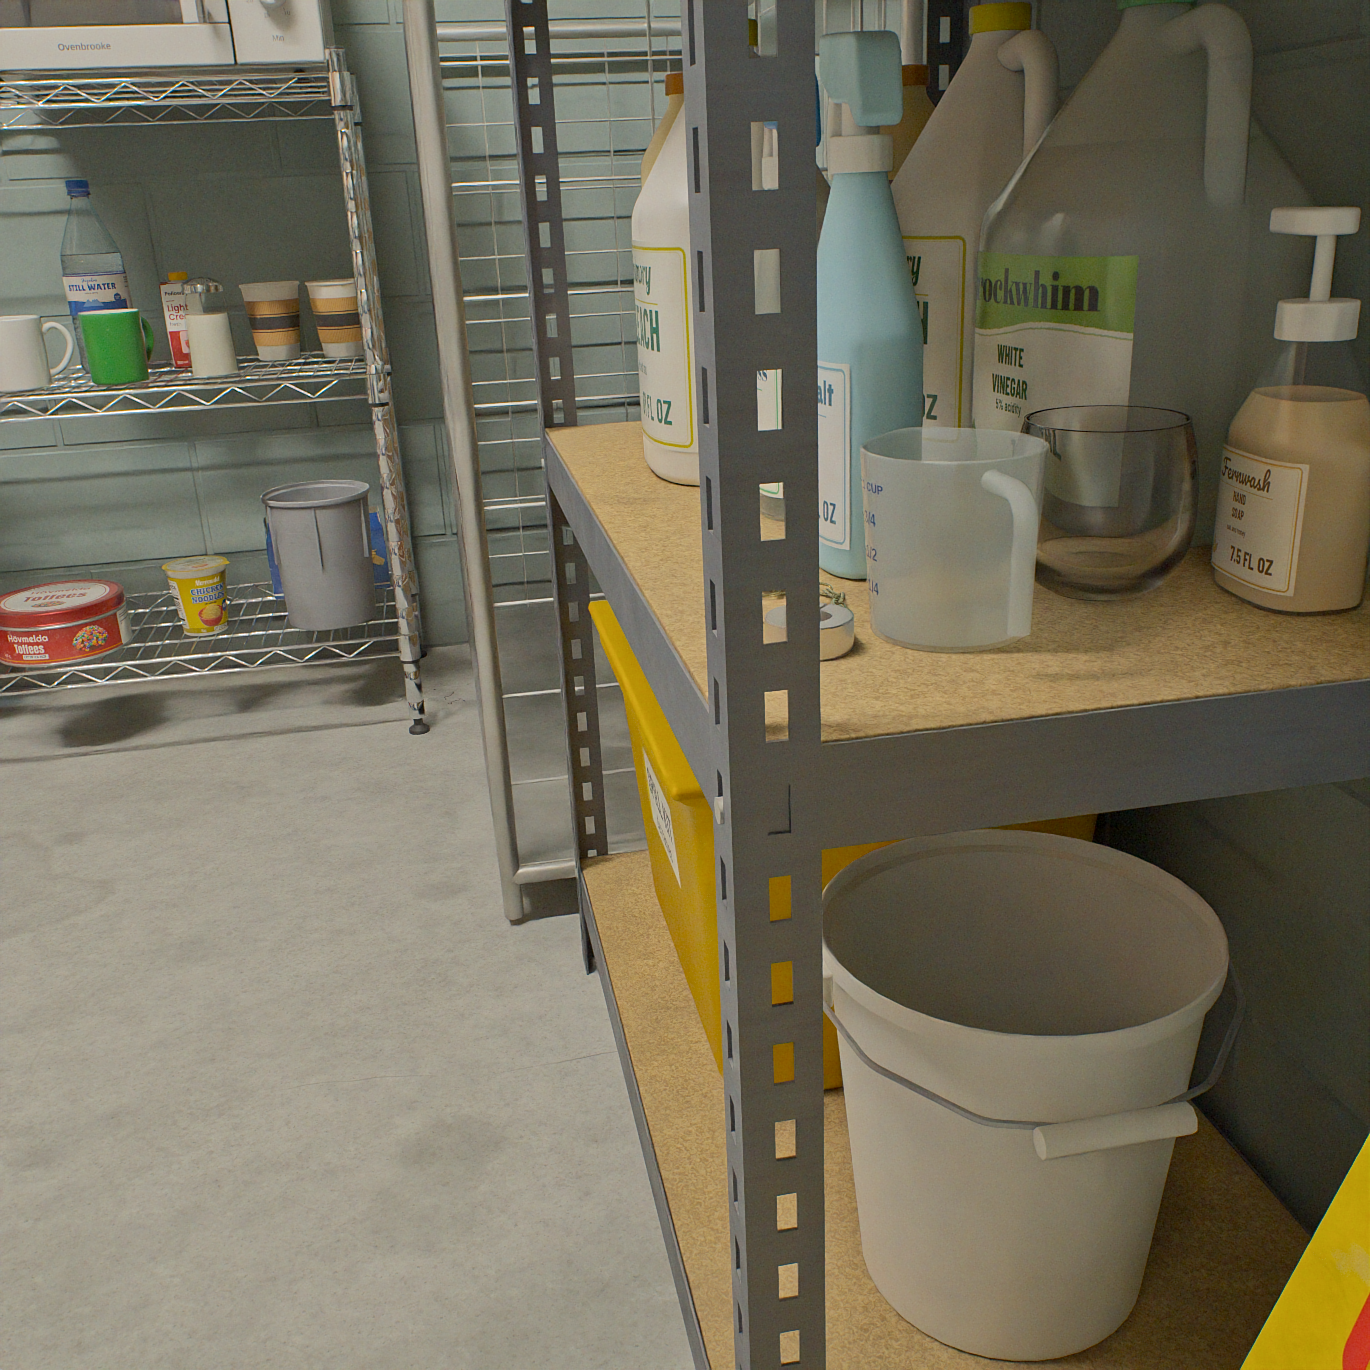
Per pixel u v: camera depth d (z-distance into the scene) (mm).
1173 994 779
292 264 2138
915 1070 691
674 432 918
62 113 2005
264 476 2241
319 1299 976
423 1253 1014
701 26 402
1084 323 672
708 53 402
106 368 1812
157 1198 1084
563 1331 938
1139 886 803
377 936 1458
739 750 484
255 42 1686
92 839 1718
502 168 2150
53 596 1948
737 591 463
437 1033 1282
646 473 983
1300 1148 878
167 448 2196
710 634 494
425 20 1145
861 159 644
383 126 2096
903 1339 773
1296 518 587
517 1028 1284
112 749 2007
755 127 841
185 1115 1182
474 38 2035
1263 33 791
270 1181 1097
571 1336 934
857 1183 797
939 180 850
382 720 2072
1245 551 615
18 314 2086
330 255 2144
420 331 2210
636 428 1175
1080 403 685
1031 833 846
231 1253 1023
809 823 500
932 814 512
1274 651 563
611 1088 1192
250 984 1378
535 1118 1157
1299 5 757
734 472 448
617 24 2066
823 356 665
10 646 1884
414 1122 1159
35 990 1386
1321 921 829
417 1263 1005
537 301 1163
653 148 1026
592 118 2151
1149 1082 678
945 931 863
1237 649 567
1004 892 856
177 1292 988
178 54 1674
